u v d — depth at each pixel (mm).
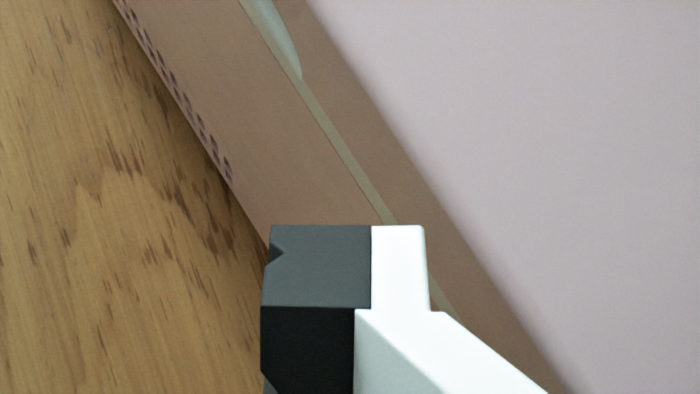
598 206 159
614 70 164
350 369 114
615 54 165
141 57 414
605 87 163
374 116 167
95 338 389
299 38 183
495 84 163
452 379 101
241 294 394
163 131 408
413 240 122
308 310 112
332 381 115
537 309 156
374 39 164
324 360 114
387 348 107
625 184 160
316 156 224
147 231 399
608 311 156
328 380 114
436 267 183
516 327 160
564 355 154
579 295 156
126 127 408
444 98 162
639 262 157
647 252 158
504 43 165
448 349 105
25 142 405
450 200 159
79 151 405
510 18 166
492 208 159
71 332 390
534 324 155
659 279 157
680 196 160
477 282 166
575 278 157
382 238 122
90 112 409
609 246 158
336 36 165
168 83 392
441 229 168
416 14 165
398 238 122
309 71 190
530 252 157
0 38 414
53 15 417
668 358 154
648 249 158
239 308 393
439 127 161
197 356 389
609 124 162
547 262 157
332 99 186
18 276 394
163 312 392
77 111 409
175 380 387
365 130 177
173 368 388
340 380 114
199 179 404
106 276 395
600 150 161
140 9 349
